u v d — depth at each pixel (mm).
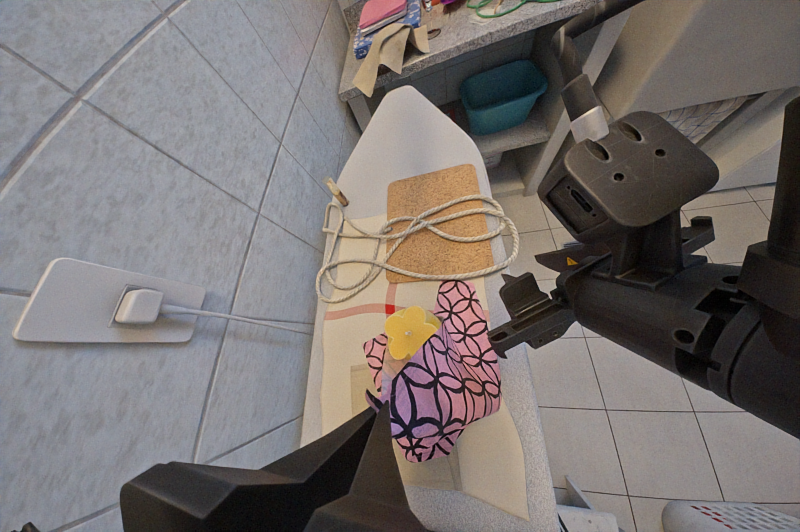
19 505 108
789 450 576
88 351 155
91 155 166
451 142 411
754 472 590
